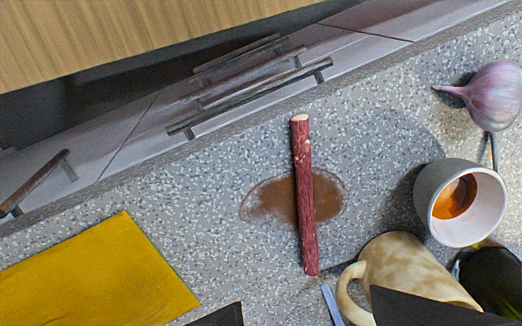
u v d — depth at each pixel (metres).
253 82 0.653
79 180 0.513
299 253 0.356
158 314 0.346
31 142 1.136
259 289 0.360
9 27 0.422
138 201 0.310
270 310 0.371
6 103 1.090
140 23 0.445
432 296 0.281
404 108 0.329
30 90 1.091
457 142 0.350
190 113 0.624
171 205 0.317
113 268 0.322
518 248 0.407
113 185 0.311
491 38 0.324
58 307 0.324
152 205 0.313
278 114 0.315
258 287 0.359
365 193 0.349
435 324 0.076
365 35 0.651
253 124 0.316
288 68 0.648
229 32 1.144
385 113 0.327
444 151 0.351
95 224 0.309
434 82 0.326
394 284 0.307
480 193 0.332
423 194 0.309
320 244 0.357
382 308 0.105
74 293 0.323
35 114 1.114
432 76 0.324
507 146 0.362
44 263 0.309
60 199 0.332
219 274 0.347
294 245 0.352
